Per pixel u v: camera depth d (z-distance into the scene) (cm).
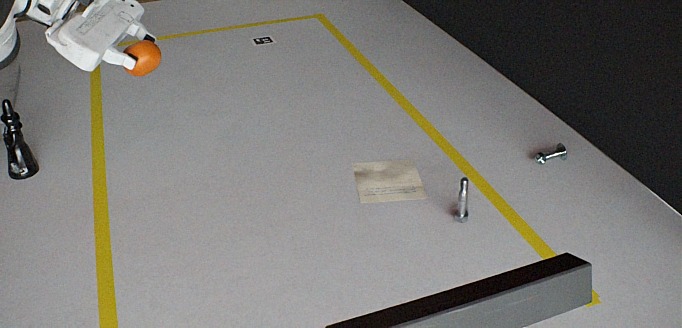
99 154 124.3
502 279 42.8
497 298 40.9
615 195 110.4
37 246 101.2
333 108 138.1
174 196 112.3
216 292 92.5
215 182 115.8
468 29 161.9
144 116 136.8
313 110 137.5
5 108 112.3
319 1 195.6
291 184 114.9
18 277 95.0
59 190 114.3
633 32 108.3
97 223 106.1
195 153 124.0
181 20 184.8
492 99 140.7
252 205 109.9
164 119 135.5
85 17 107.0
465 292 41.8
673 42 100.1
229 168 119.5
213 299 91.3
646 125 109.6
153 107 140.2
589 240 100.5
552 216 105.9
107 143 127.8
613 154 119.2
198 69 156.1
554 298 42.5
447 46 165.3
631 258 96.6
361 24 178.9
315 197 111.5
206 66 157.4
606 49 115.7
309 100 141.4
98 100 143.7
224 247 100.8
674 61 100.7
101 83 151.1
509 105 138.3
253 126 132.3
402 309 40.8
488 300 40.7
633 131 113.0
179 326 87.0
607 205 108.0
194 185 115.1
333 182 115.2
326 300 91.0
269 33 174.5
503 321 41.4
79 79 153.4
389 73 152.2
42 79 154.1
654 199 109.1
